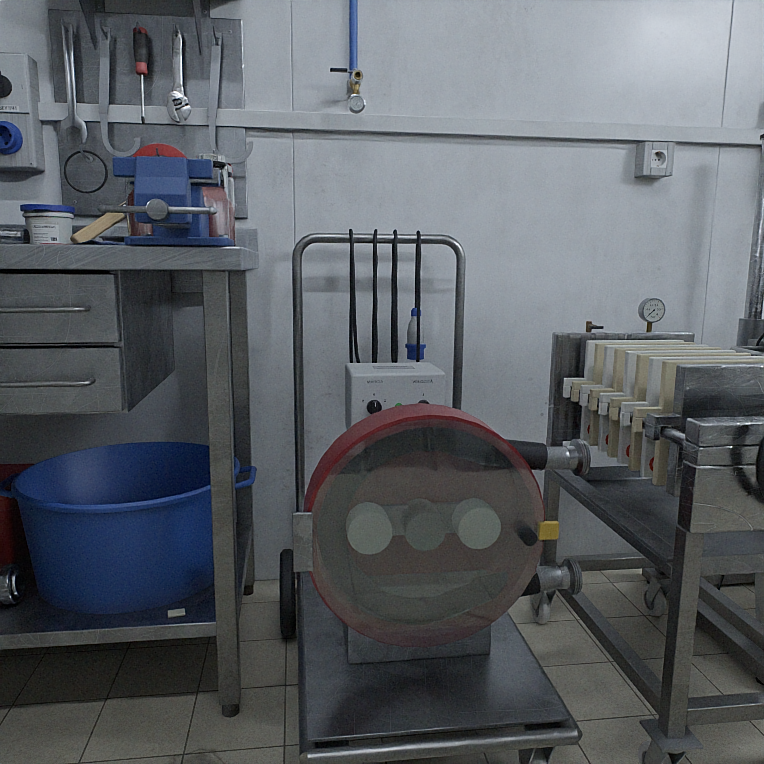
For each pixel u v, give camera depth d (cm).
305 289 173.5
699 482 97.7
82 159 159.7
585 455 113.7
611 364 136.7
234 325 164.4
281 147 166.5
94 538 124.8
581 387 137.6
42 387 112.8
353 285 162.3
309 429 180.2
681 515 101.3
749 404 111.5
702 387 109.8
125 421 173.5
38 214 145.3
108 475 163.2
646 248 183.5
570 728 102.5
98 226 138.9
